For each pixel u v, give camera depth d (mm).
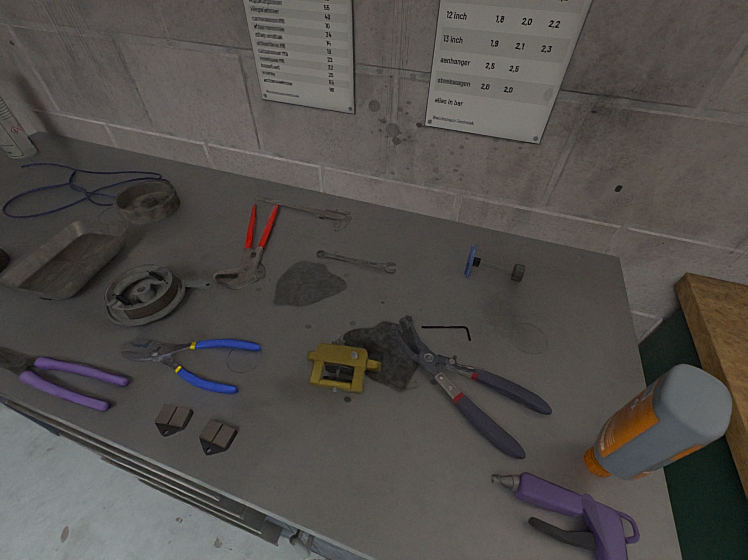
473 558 380
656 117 545
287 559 1060
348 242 735
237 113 791
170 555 1061
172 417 468
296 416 482
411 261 699
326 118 729
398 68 620
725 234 627
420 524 400
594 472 435
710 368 572
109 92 872
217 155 897
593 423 483
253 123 796
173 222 769
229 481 426
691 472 595
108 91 871
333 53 632
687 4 454
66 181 873
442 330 585
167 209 770
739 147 537
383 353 552
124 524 1112
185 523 1117
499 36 537
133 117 902
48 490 1171
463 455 451
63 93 926
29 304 606
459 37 554
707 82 499
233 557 1061
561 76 545
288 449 452
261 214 796
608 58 516
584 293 649
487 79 581
